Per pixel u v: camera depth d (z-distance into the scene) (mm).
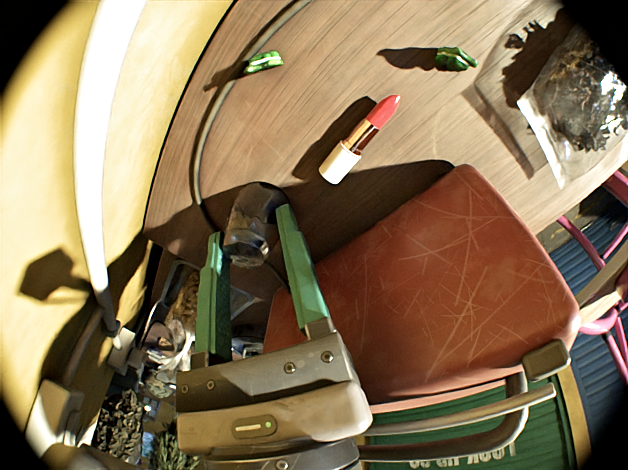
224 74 123
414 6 84
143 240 271
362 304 151
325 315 103
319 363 79
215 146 161
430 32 94
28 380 63
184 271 378
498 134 132
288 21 99
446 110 128
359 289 162
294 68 121
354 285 168
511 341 70
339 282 184
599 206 1029
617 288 201
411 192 179
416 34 97
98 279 131
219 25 104
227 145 161
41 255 68
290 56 115
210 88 129
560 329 55
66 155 61
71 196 79
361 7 90
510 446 980
